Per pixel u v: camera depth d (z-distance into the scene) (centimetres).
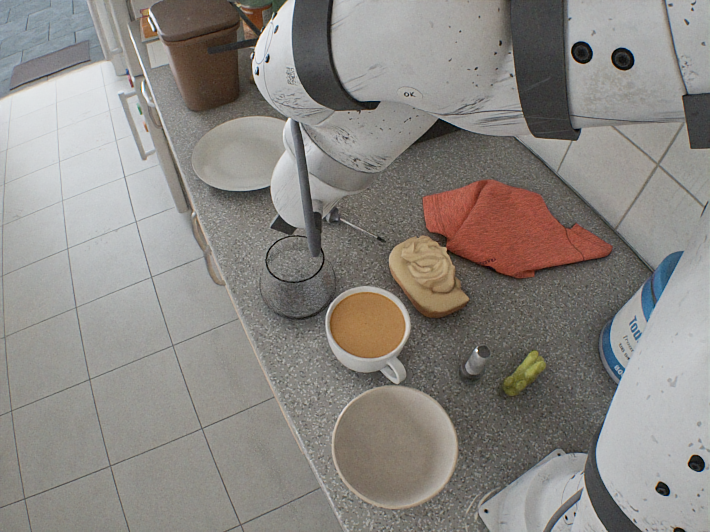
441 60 15.8
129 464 128.5
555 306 60.4
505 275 63.5
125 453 130.5
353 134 27.2
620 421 10.6
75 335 155.2
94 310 162.0
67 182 205.0
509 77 16.4
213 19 74.2
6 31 329.6
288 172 32.4
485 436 49.6
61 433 132.7
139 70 132.4
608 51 13.0
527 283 62.7
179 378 147.1
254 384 146.8
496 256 63.3
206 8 77.5
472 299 61.0
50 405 138.2
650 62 12.1
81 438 132.3
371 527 43.6
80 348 152.1
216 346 154.8
